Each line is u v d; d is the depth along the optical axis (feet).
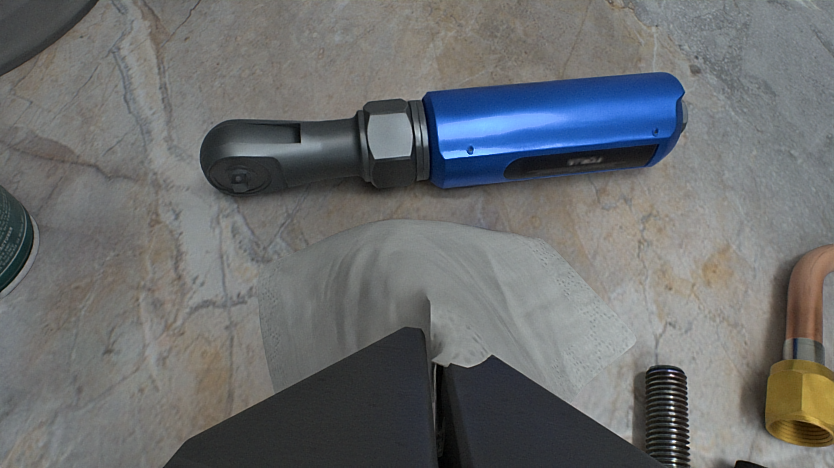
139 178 0.818
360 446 0.179
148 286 0.722
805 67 0.978
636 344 0.689
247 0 1.053
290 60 0.962
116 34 0.996
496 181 0.768
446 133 0.706
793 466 0.611
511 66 0.962
